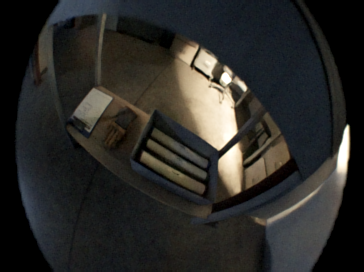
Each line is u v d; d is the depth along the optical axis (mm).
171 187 536
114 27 1586
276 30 59
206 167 722
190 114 1321
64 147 525
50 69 153
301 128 114
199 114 1399
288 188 231
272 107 122
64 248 207
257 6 52
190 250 656
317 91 60
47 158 377
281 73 89
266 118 1797
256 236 926
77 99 735
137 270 444
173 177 591
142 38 1812
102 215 522
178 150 687
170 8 83
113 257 419
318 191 410
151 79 1321
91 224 449
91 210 493
